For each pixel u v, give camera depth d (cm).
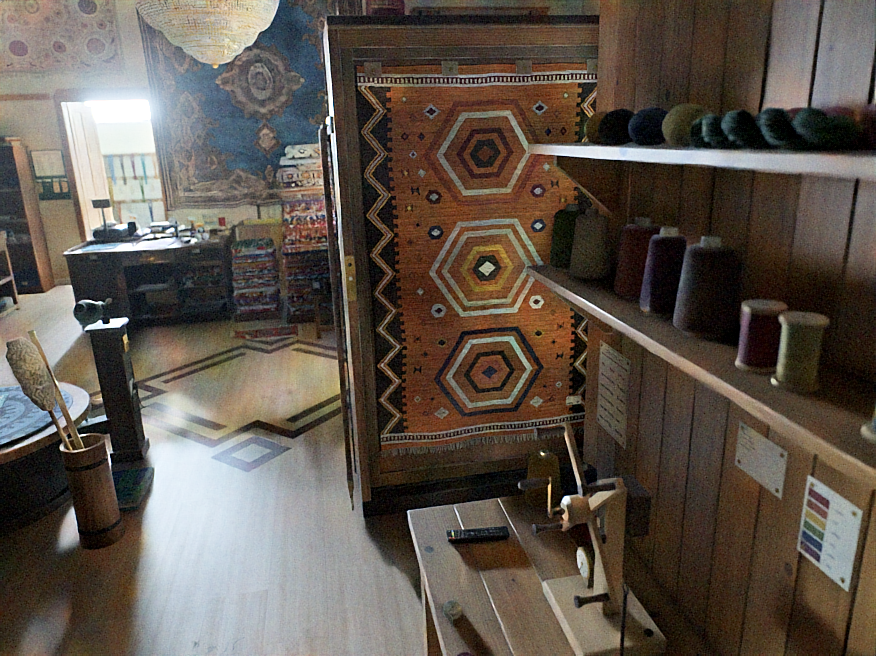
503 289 304.8
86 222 849.8
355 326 287.6
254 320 661.6
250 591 266.9
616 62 157.9
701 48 124.0
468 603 153.5
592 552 170.4
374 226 285.1
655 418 153.9
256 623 249.2
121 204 1208.3
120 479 348.8
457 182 286.7
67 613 257.9
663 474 152.4
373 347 301.9
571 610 145.3
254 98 836.4
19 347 272.8
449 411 317.0
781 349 89.7
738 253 118.3
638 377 160.6
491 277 302.1
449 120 278.6
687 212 133.4
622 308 131.8
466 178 287.0
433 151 280.9
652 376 153.6
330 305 653.1
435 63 272.0
